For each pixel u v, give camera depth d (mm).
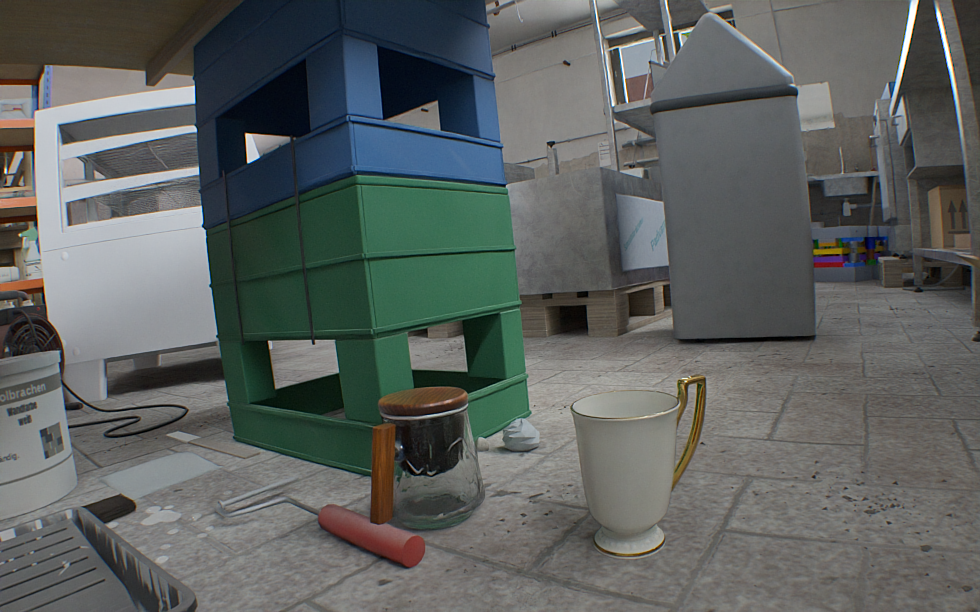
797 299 1212
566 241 1648
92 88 5599
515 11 5728
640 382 1013
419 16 664
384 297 625
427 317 682
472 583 404
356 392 649
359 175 593
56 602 330
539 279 1730
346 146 590
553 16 5922
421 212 671
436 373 970
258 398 841
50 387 632
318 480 665
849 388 782
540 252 1710
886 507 404
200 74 781
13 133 1988
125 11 661
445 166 711
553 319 1829
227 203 765
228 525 541
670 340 1465
